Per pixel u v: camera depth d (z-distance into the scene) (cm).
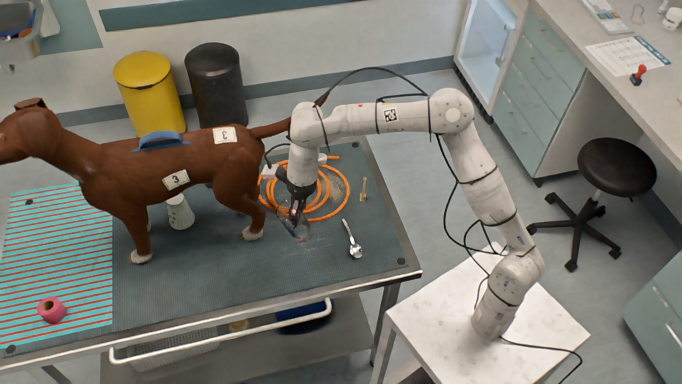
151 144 128.2
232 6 275.7
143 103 271.5
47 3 246.9
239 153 132.2
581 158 229.6
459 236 267.7
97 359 221.3
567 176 296.3
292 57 313.2
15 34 245.2
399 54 333.7
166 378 195.2
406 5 306.6
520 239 120.3
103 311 144.2
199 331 206.8
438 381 135.8
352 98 332.1
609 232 272.5
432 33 327.8
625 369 226.5
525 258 120.0
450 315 146.2
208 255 156.8
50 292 147.3
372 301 242.8
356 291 154.1
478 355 139.2
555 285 251.5
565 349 140.4
